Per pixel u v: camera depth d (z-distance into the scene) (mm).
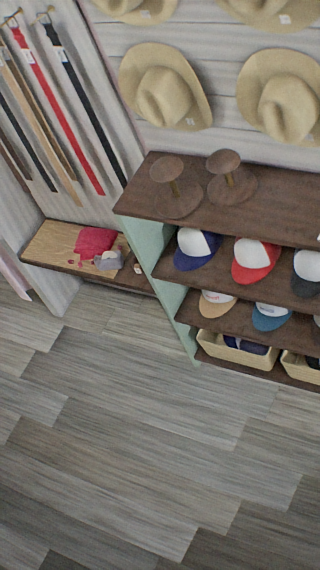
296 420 2930
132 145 2559
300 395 2996
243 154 2317
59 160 2869
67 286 3662
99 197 2974
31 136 2809
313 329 2668
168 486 2924
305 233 2097
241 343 3027
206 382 3180
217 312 2846
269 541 2641
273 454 2869
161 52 2067
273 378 2974
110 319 3569
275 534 2652
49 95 2415
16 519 3030
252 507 2753
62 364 3489
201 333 3062
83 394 3342
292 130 1946
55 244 3209
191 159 2447
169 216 2296
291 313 2756
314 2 1654
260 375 3002
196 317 2888
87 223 3213
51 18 2153
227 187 2282
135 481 2984
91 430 3207
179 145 2433
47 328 3661
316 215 2126
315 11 1679
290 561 2563
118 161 2686
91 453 3133
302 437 2874
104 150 2571
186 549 2724
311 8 1677
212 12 1850
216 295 2839
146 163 2506
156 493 2920
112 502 2953
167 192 2357
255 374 3014
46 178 2926
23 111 2681
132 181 2470
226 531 2723
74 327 3609
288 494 2740
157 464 3003
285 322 2742
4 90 2614
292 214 2157
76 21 2119
